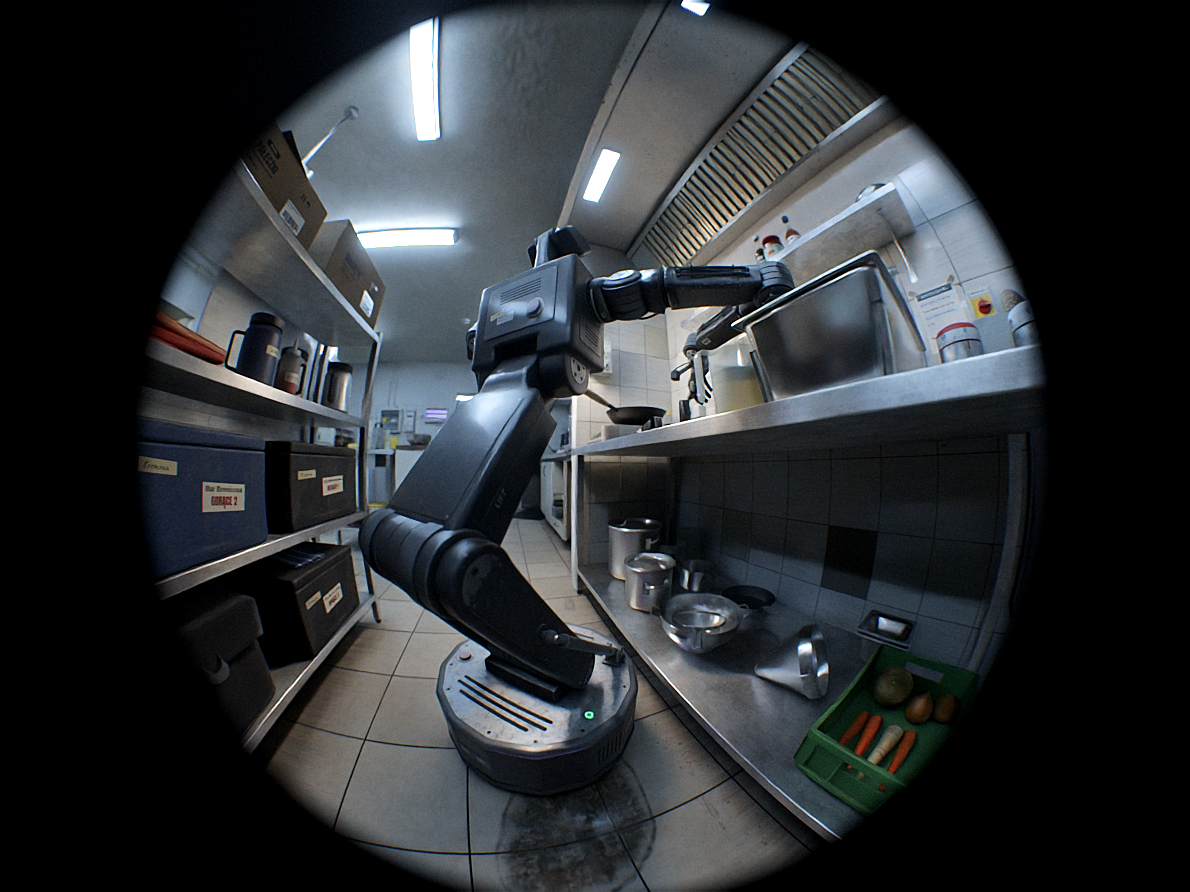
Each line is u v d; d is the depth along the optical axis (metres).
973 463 0.283
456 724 0.330
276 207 0.209
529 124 0.780
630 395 1.730
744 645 0.666
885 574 0.516
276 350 0.405
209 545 0.176
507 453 0.367
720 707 0.435
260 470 0.357
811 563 0.807
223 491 0.234
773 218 0.857
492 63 0.380
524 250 1.879
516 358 0.547
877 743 0.155
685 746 0.442
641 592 0.969
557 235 0.597
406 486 0.374
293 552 0.563
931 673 0.219
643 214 1.363
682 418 0.706
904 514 0.490
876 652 0.331
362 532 0.321
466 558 0.247
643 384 1.766
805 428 0.354
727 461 1.319
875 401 0.204
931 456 0.416
